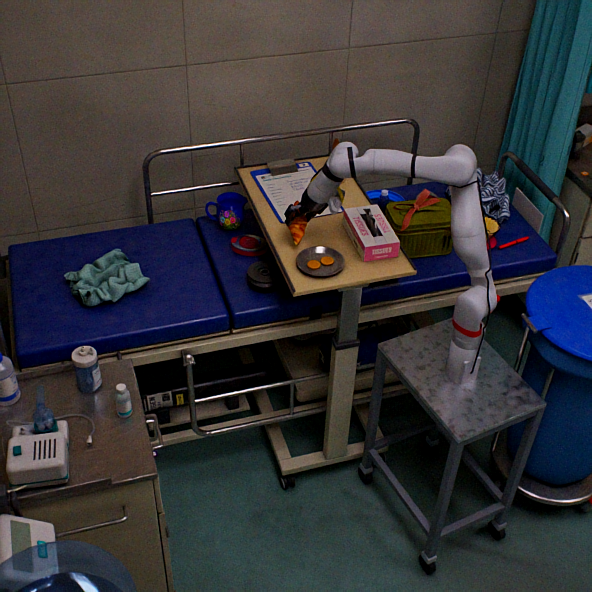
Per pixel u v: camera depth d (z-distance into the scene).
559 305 2.545
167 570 2.418
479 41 3.104
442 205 2.836
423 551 2.767
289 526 2.931
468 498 3.044
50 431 2.087
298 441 3.227
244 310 2.612
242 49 2.839
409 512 2.990
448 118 3.293
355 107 3.128
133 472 2.094
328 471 3.120
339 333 2.612
